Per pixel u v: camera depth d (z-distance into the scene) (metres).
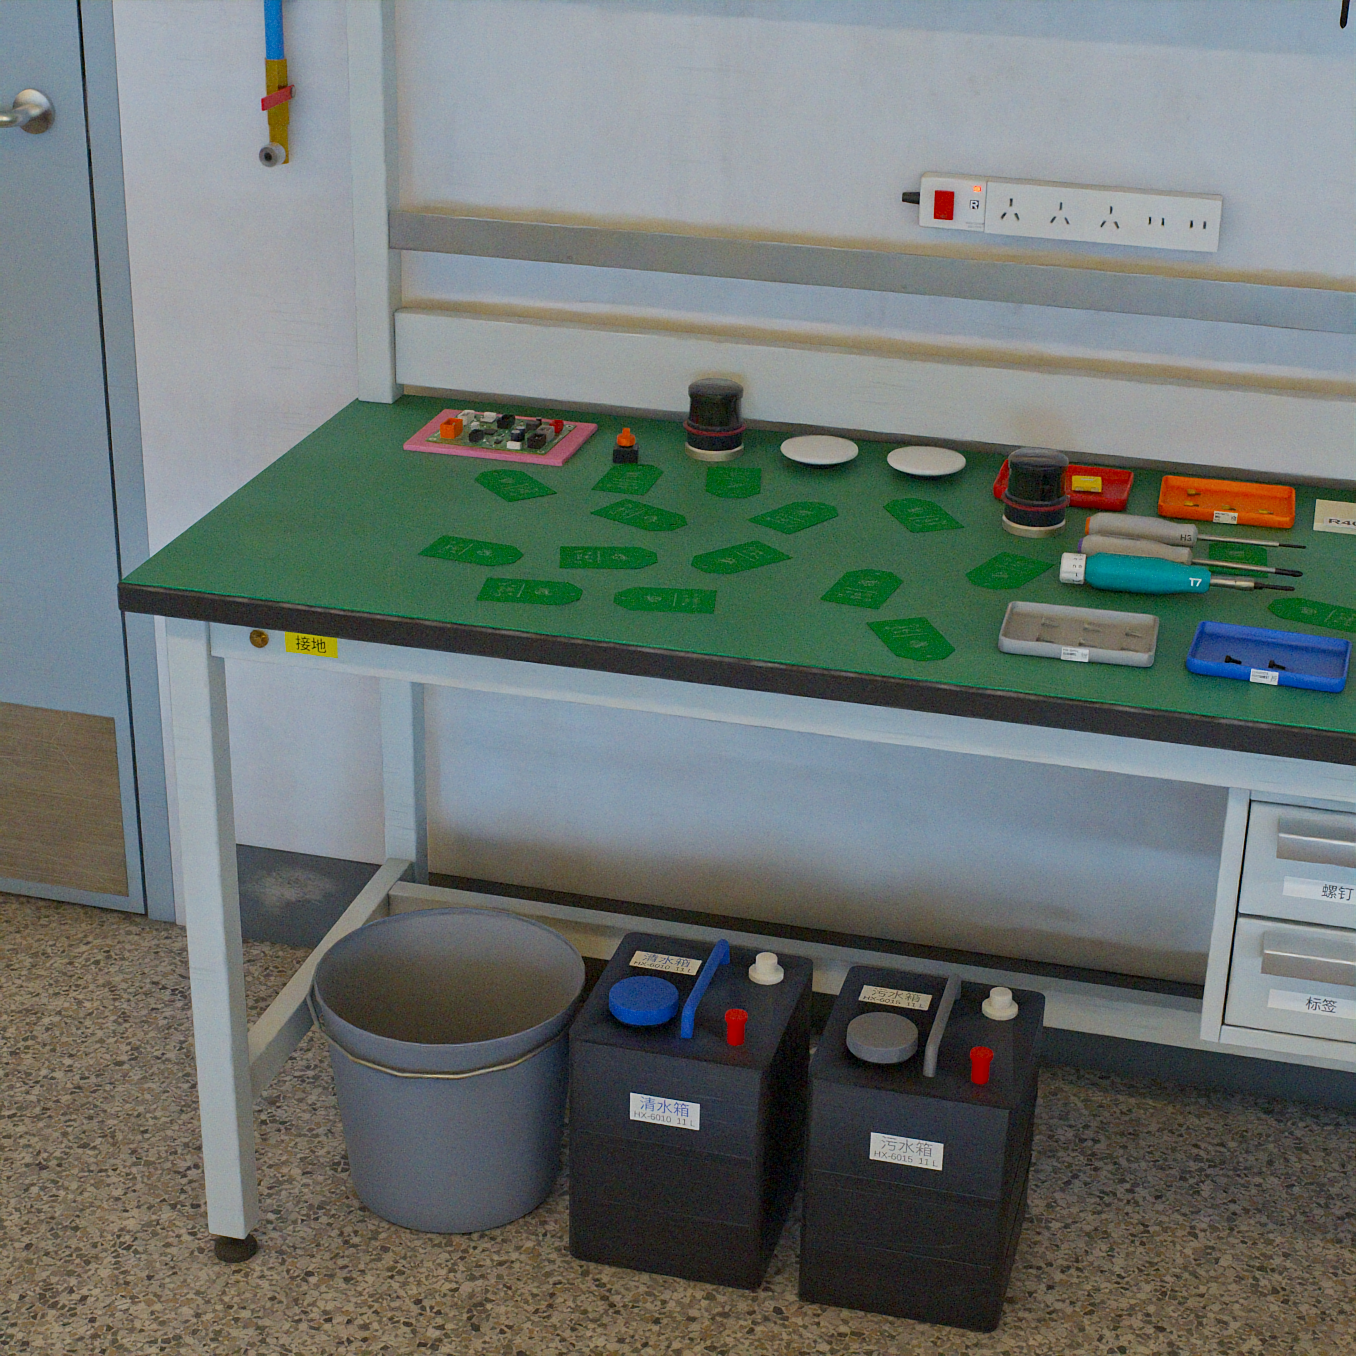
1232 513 2.405
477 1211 2.578
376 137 2.589
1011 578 2.267
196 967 2.405
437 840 3.019
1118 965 2.847
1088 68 2.469
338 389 2.819
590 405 2.747
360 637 2.180
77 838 3.157
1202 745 2.017
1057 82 2.482
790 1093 2.546
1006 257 2.564
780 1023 2.477
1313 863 2.096
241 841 3.095
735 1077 2.416
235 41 2.689
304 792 3.042
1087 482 2.476
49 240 2.840
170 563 2.264
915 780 2.822
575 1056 2.455
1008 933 2.867
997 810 2.810
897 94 2.528
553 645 2.134
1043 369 2.525
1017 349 2.598
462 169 2.679
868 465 2.549
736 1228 2.484
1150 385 2.491
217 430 2.879
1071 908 2.834
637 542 2.335
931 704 2.064
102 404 2.905
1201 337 2.544
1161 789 2.749
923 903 2.881
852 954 2.729
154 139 2.758
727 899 2.946
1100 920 2.831
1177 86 2.453
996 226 2.524
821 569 2.281
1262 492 2.480
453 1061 2.475
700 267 2.558
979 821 2.822
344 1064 2.539
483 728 2.942
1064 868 2.817
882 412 2.575
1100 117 2.484
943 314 2.604
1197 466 2.597
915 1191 2.412
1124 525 2.337
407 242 2.631
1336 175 2.447
